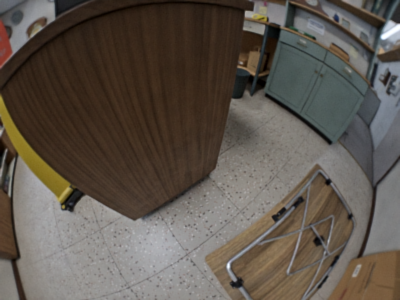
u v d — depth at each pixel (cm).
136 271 57.3
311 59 84.5
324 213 70.0
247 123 126.6
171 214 78.7
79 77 16.9
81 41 13.0
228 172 95.7
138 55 21.0
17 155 102.2
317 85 94.0
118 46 17.7
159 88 28.9
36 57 8.2
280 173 94.1
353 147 110.3
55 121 18.0
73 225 68.5
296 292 40.4
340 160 99.2
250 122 127.5
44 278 28.9
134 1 11.9
